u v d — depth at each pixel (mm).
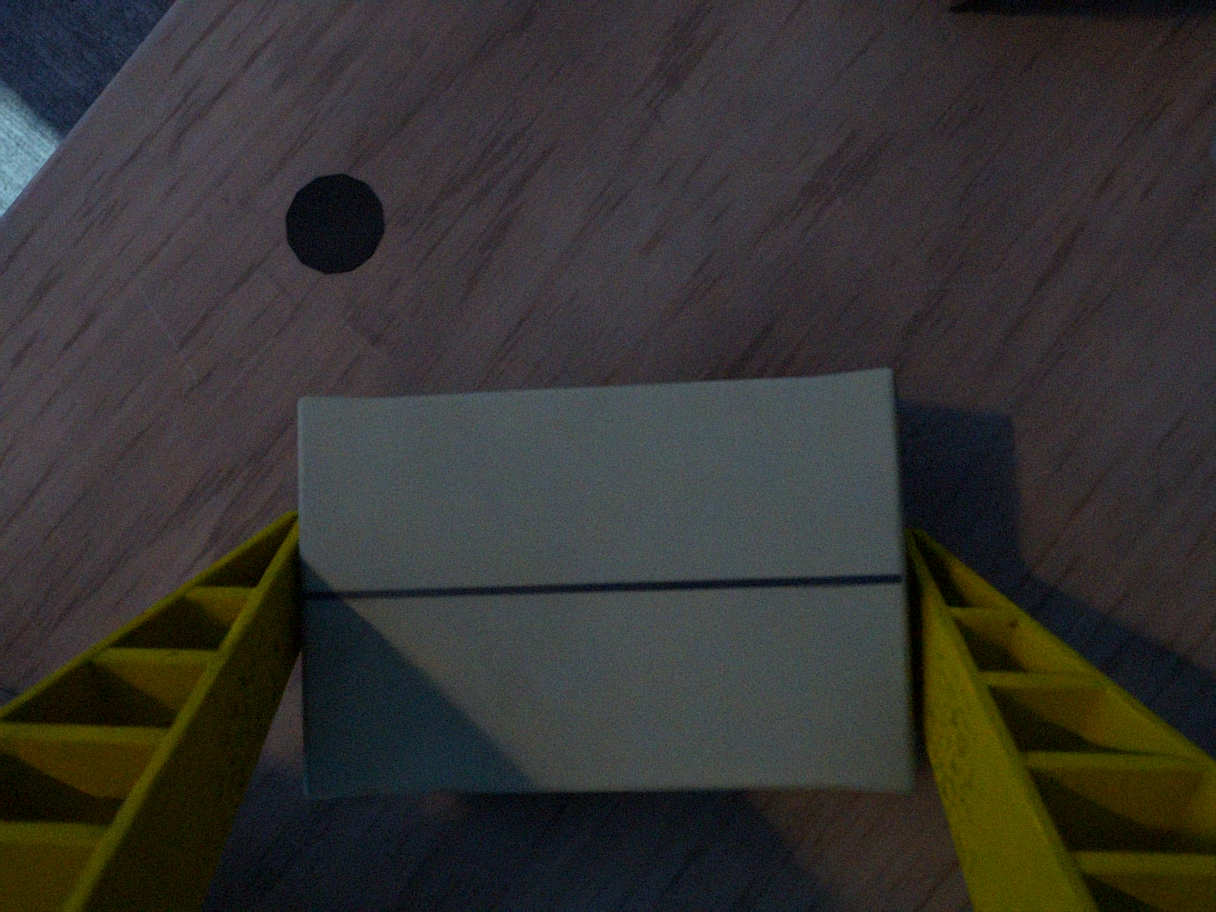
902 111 159
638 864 157
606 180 164
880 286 158
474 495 132
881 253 159
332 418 134
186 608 125
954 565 135
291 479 166
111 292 171
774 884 155
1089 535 153
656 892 156
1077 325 155
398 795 161
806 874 154
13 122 1135
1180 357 153
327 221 168
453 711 131
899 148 159
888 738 125
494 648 131
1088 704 114
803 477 128
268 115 170
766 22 162
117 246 171
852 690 126
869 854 154
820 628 127
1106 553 153
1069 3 158
